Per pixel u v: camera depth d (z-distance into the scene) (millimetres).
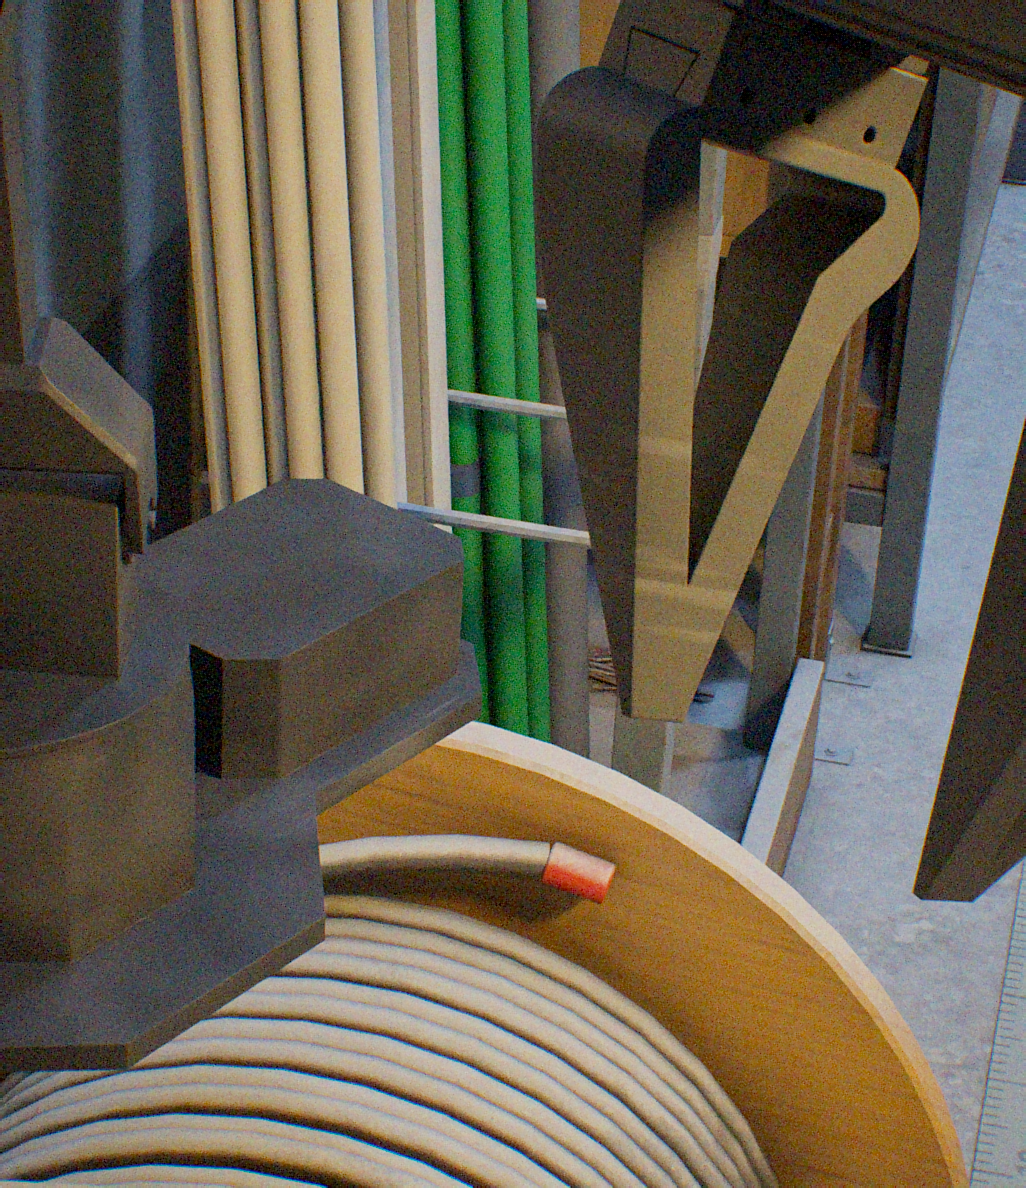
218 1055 1366
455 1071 1360
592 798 1428
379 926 1444
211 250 1709
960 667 2658
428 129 1884
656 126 372
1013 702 344
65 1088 1392
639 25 384
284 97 1646
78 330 2016
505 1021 1403
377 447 1810
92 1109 1354
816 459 2357
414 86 1856
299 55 1644
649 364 382
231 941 933
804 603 2450
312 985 1400
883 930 2317
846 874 2378
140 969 919
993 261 3425
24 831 896
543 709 2253
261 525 1065
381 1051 1362
